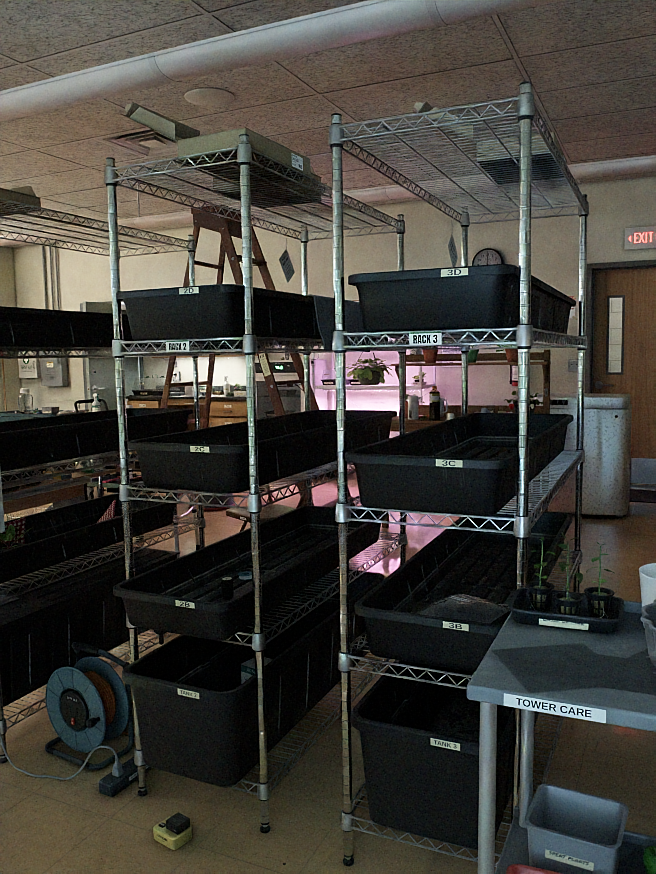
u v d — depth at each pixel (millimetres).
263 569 2543
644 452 7115
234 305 1879
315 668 2407
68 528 3153
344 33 2739
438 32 3643
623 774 2256
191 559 2340
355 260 8048
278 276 8469
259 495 1910
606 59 4001
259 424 2714
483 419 2817
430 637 1714
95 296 9646
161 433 3192
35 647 2571
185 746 2006
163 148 5551
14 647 2483
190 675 2333
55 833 2019
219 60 2971
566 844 1364
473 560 2576
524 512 1584
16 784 2260
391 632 1755
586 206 2559
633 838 1488
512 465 1715
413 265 7777
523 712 1528
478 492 1606
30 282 10110
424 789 1727
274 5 3331
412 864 1874
